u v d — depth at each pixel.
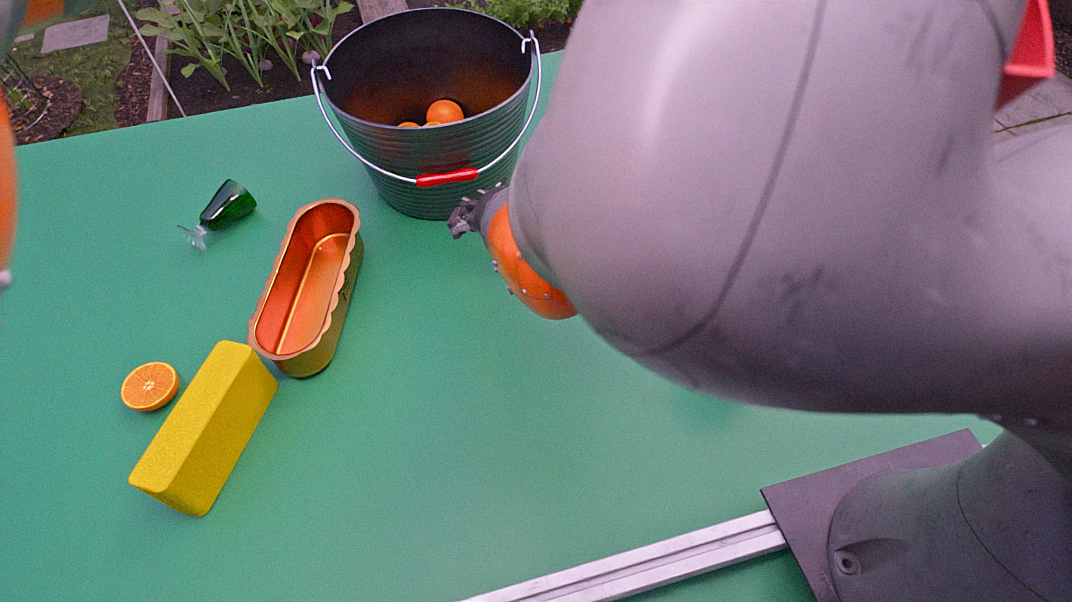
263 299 0.819
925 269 0.156
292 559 0.693
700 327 0.158
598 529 0.704
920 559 0.526
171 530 0.716
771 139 0.141
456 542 0.699
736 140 0.142
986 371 0.177
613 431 0.777
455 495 0.732
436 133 0.816
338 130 1.167
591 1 0.183
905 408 0.190
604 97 0.160
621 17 0.162
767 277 0.149
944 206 0.153
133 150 1.147
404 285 0.931
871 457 0.700
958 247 0.158
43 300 0.932
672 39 0.147
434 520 0.715
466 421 0.791
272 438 0.783
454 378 0.830
